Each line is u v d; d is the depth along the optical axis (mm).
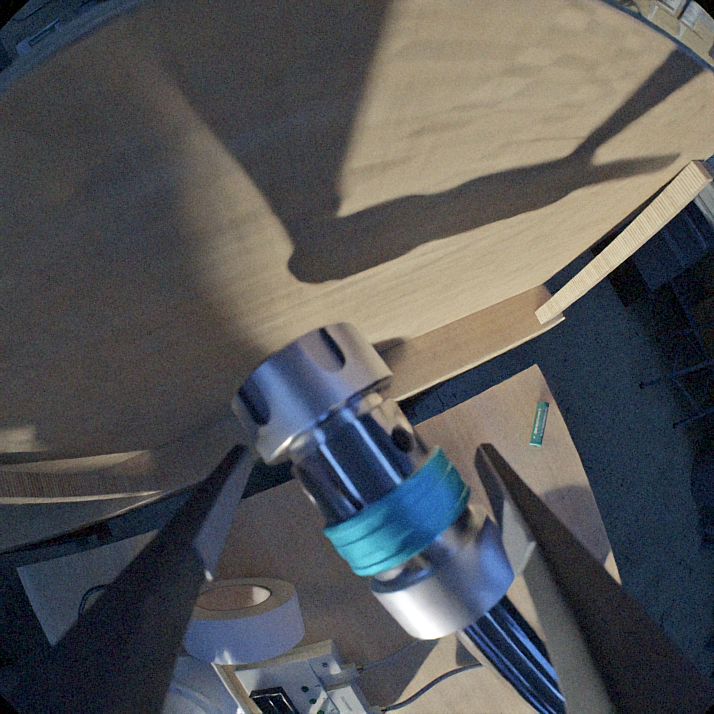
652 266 1131
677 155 111
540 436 347
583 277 275
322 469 78
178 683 242
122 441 218
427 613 68
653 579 1067
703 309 1177
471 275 203
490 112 62
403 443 87
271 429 78
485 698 268
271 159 55
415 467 79
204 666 258
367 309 181
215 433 321
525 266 242
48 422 112
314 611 302
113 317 77
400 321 247
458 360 350
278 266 97
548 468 352
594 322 1409
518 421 366
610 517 1166
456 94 54
